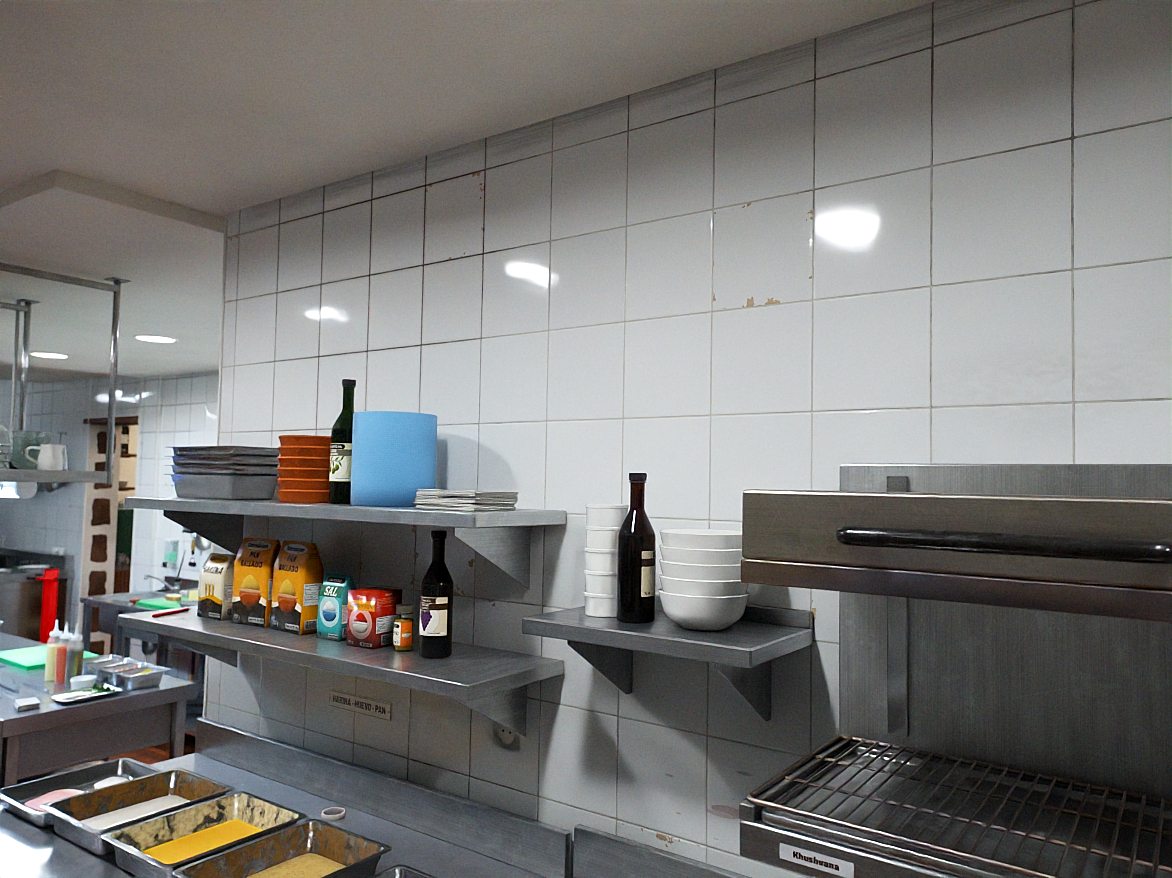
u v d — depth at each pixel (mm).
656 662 1691
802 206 1564
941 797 1159
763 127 1619
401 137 2050
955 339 1398
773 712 1544
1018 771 1206
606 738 1750
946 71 1431
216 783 2107
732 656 1315
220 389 2636
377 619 1907
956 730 1274
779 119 1600
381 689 2148
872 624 1352
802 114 1574
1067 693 1194
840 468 1395
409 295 2167
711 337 1658
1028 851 995
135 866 1751
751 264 1617
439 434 2079
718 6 1470
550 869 1765
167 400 6540
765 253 1602
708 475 1646
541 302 1913
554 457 1868
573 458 1837
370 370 2240
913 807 1067
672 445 1696
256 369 2537
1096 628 1178
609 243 1813
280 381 2465
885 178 1479
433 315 2113
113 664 3719
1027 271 1342
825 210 1538
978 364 1376
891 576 979
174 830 1912
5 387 8238
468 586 1996
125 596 6086
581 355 1840
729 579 1430
